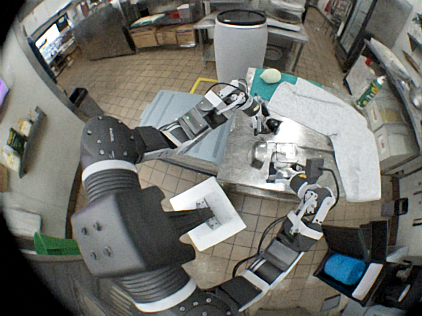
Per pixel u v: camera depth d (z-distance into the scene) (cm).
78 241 6.0
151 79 193.1
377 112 110.7
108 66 223.8
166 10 184.1
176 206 74.9
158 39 202.5
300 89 66.4
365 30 134.3
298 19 133.8
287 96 64.8
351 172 46.9
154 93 178.6
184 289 9.1
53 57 189.4
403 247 46.7
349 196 43.6
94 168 12.7
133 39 195.5
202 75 195.5
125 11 156.2
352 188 44.5
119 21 156.6
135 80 193.6
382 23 106.8
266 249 24.6
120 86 188.3
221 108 38.7
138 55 232.8
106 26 158.8
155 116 93.4
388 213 90.4
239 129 57.2
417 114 66.8
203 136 40.9
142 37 193.2
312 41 274.7
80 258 24.4
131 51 221.5
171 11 186.6
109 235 7.9
